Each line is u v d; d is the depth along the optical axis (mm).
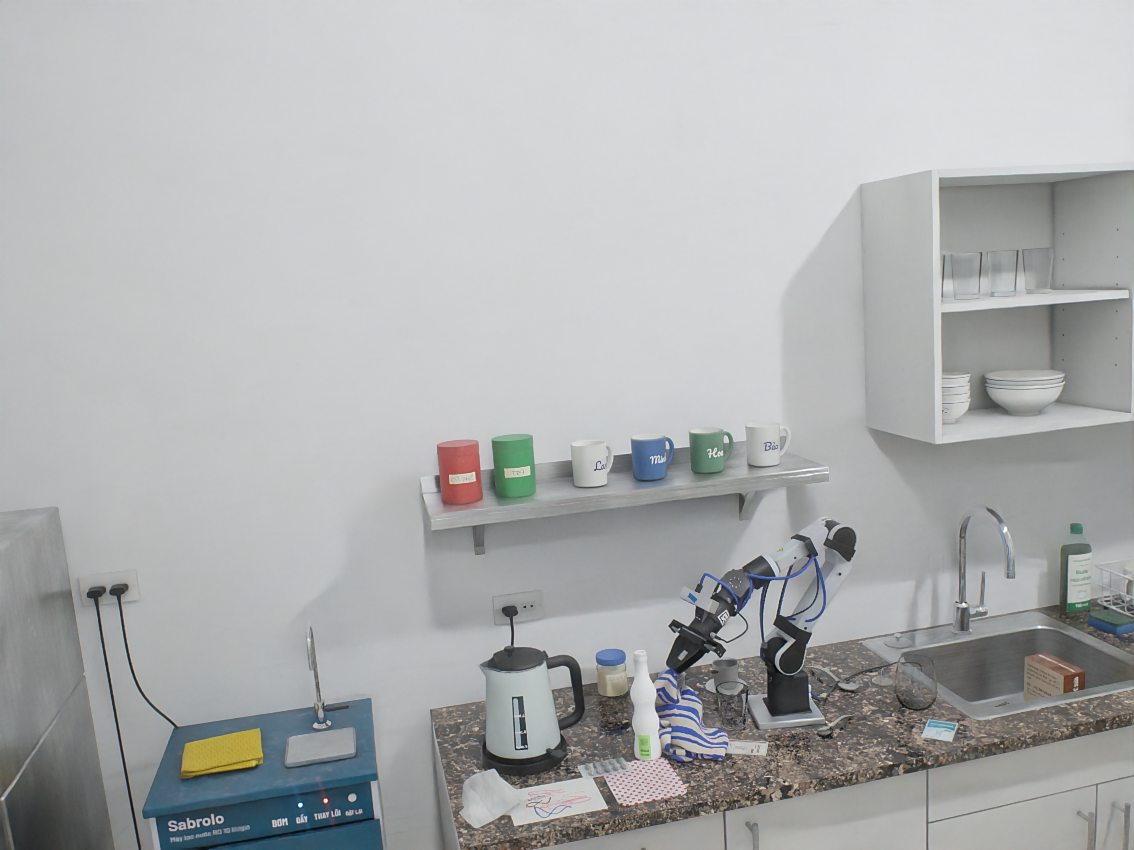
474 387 2204
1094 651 2354
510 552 2277
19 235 1947
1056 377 2273
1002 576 2602
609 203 2217
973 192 2388
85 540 2057
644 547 2352
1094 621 2467
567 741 2075
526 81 2137
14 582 1698
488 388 2212
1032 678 2334
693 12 2200
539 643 2324
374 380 2151
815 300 2366
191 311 2044
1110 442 2624
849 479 2454
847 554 2068
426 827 2323
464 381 2197
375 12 2045
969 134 2400
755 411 2370
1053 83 2435
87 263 1984
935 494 2518
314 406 2129
